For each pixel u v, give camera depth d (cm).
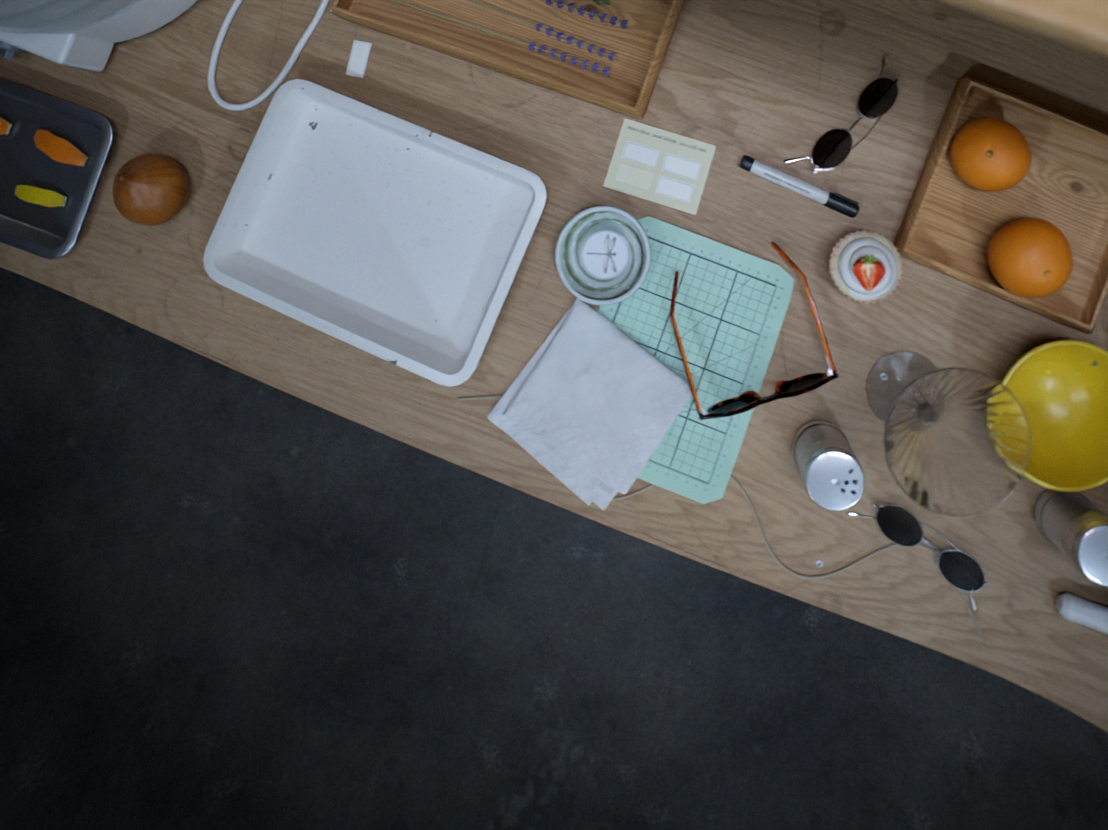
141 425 170.1
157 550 166.6
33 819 162.4
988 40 84.2
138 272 85.4
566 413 80.8
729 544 79.1
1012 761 154.2
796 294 81.9
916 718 155.6
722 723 157.2
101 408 170.9
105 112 87.8
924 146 83.1
